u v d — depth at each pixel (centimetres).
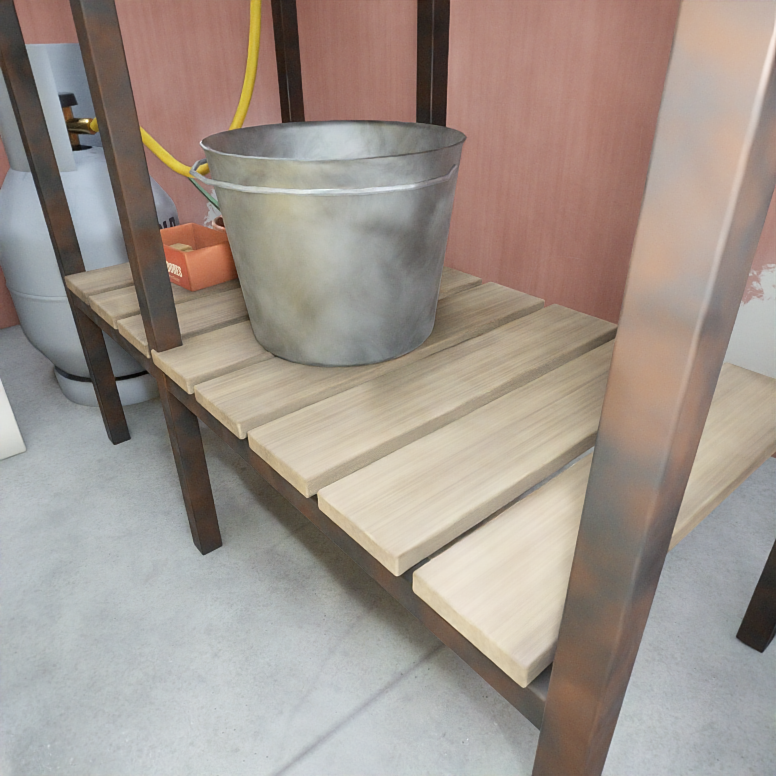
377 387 50.2
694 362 17.3
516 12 90.9
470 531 72.0
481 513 38.1
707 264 16.0
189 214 140.3
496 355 55.0
